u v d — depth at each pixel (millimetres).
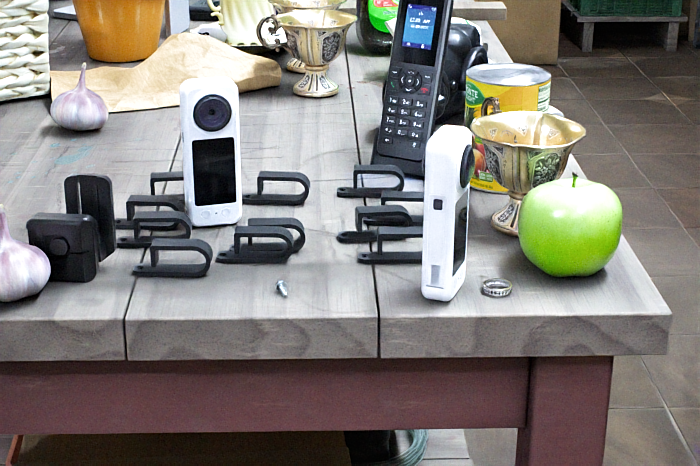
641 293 881
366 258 928
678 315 2543
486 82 1039
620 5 4724
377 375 919
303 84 1361
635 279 904
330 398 925
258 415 929
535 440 925
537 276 908
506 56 1537
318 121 1274
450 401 930
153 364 909
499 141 1002
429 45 1089
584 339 858
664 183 3298
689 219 3051
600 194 874
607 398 913
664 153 3538
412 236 919
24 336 845
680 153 3540
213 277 905
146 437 1322
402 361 915
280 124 1264
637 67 4466
